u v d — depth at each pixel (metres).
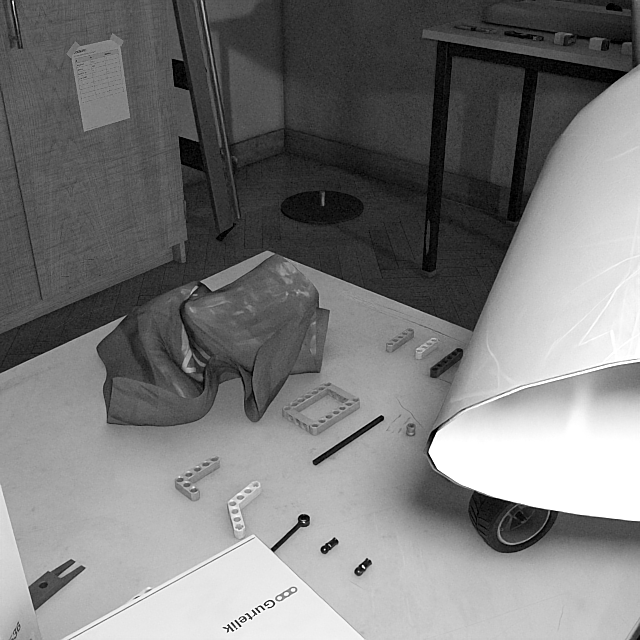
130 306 2.297
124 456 0.620
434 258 2.434
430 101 2.909
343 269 2.502
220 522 0.560
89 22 1.991
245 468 0.609
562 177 0.169
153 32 2.143
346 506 0.574
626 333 0.123
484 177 2.883
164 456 0.620
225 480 0.597
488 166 2.854
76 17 1.959
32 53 1.905
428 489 0.589
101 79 2.071
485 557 0.532
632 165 0.149
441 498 0.581
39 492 0.585
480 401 0.144
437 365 0.720
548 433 0.232
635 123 0.157
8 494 0.583
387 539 0.546
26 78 1.915
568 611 0.494
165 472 0.604
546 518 0.530
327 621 0.397
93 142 2.117
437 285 2.412
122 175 2.224
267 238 2.699
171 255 2.545
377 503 0.576
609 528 0.555
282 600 0.411
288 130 3.409
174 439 0.638
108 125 2.135
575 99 2.549
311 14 3.113
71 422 0.657
